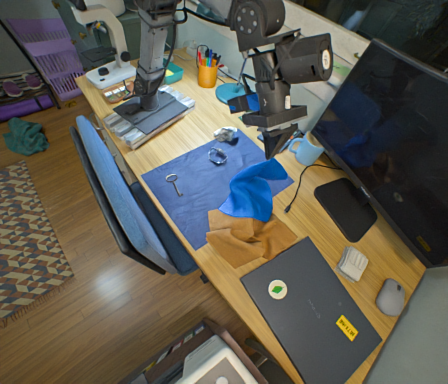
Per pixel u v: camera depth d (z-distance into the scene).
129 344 0.971
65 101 1.794
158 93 0.741
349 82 0.486
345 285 0.528
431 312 0.482
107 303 1.055
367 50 0.425
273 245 0.542
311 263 0.528
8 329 0.936
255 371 0.364
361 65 0.447
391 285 0.509
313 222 0.614
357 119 0.505
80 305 1.027
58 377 0.872
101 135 1.628
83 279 1.097
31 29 1.559
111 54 0.745
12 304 0.979
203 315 1.093
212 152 0.699
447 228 0.408
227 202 0.594
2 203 1.237
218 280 0.505
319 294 0.489
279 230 0.547
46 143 1.516
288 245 0.540
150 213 0.865
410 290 0.536
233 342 0.388
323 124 0.601
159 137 0.707
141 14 0.406
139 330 1.012
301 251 0.542
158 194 0.601
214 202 0.608
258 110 0.402
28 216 1.219
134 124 0.660
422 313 0.496
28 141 1.443
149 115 0.683
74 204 1.313
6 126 1.571
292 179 0.683
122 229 0.436
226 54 0.921
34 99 1.616
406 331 0.484
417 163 0.418
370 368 0.468
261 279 0.496
